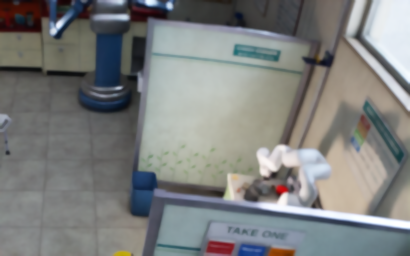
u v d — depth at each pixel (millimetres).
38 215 3566
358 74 1872
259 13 3616
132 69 5112
